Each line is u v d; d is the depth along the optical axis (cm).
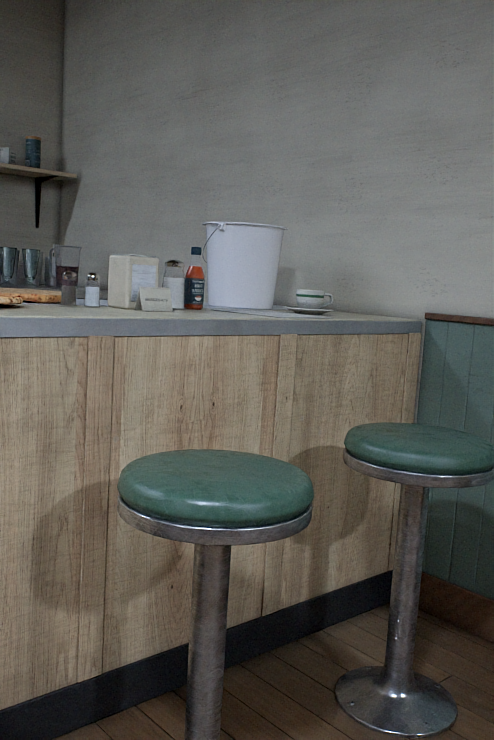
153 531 117.1
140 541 166.9
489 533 213.6
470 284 215.2
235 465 132.0
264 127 278.3
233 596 189.3
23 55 378.8
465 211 215.5
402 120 230.9
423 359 228.3
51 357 145.9
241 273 227.5
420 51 224.9
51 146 395.6
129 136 348.3
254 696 178.7
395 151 233.4
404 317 233.3
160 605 173.4
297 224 267.3
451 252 219.5
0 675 148.1
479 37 209.8
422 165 226.0
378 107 237.7
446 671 195.9
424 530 173.1
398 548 174.1
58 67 392.2
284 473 129.8
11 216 386.3
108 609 163.6
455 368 219.9
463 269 216.7
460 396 219.0
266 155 278.1
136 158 344.6
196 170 310.7
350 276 249.4
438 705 176.1
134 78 343.2
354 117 245.3
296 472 132.2
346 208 249.5
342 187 250.5
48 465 148.8
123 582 165.3
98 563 159.3
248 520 115.2
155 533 117.0
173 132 321.9
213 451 142.3
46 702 155.3
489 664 201.0
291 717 171.1
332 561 214.6
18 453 144.0
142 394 161.7
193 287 203.0
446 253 220.8
